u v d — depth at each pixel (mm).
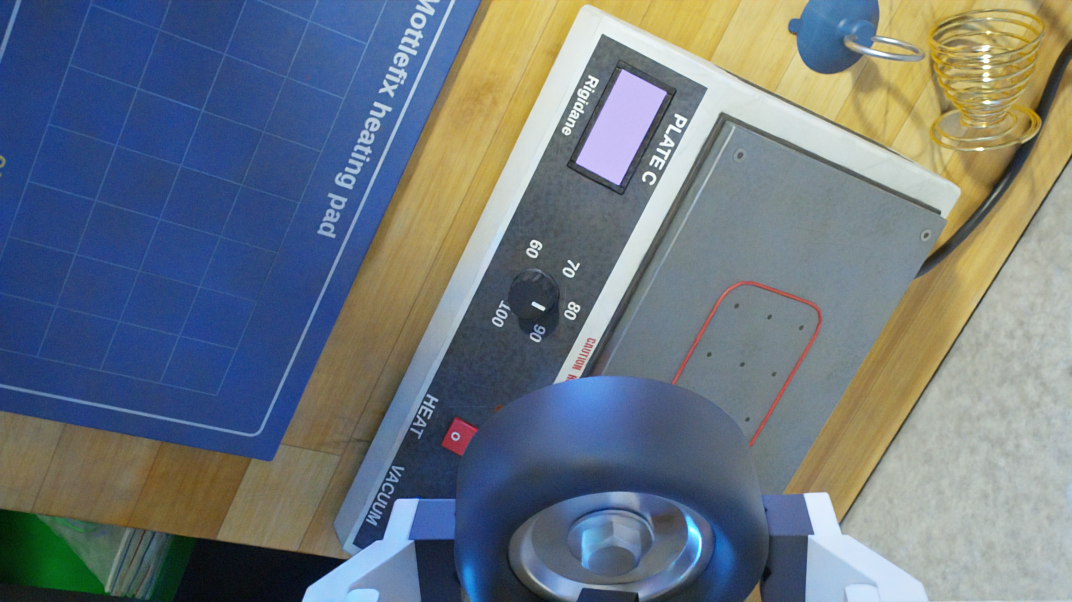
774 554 228
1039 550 611
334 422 542
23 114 424
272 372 512
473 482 218
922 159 606
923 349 673
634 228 486
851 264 525
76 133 434
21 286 452
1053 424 622
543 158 487
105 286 465
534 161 488
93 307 467
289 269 492
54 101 426
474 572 220
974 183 628
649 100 473
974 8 574
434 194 508
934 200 542
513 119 505
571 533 224
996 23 583
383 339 531
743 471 216
